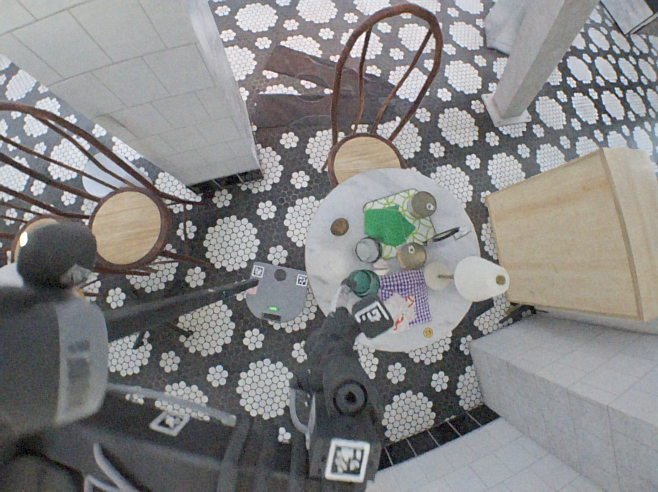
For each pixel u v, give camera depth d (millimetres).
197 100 713
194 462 143
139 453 140
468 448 1058
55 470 131
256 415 1216
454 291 661
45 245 108
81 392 84
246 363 1259
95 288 1251
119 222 895
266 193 1432
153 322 359
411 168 1544
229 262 1345
